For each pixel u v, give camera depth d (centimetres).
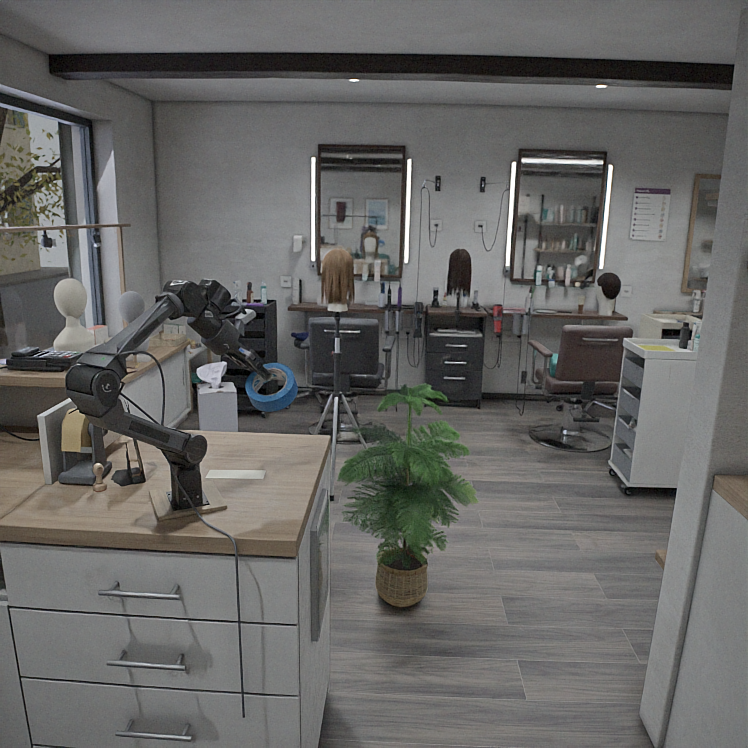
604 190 503.5
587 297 524.6
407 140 500.9
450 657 224.2
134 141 471.7
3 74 309.9
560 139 495.7
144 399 390.4
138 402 381.3
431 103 492.7
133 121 468.1
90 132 432.1
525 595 262.7
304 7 267.1
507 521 327.6
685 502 172.9
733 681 146.8
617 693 207.2
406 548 255.1
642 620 246.5
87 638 133.0
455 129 497.4
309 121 500.5
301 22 288.7
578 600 259.6
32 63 334.5
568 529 320.0
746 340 153.1
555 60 339.5
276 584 127.7
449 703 202.3
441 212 513.2
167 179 515.8
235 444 175.5
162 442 127.9
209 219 522.3
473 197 509.3
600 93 431.2
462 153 501.5
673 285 519.1
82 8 268.7
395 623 242.9
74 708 137.8
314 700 162.9
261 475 155.0
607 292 494.3
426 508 233.3
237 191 515.9
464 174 505.3
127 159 461.0
